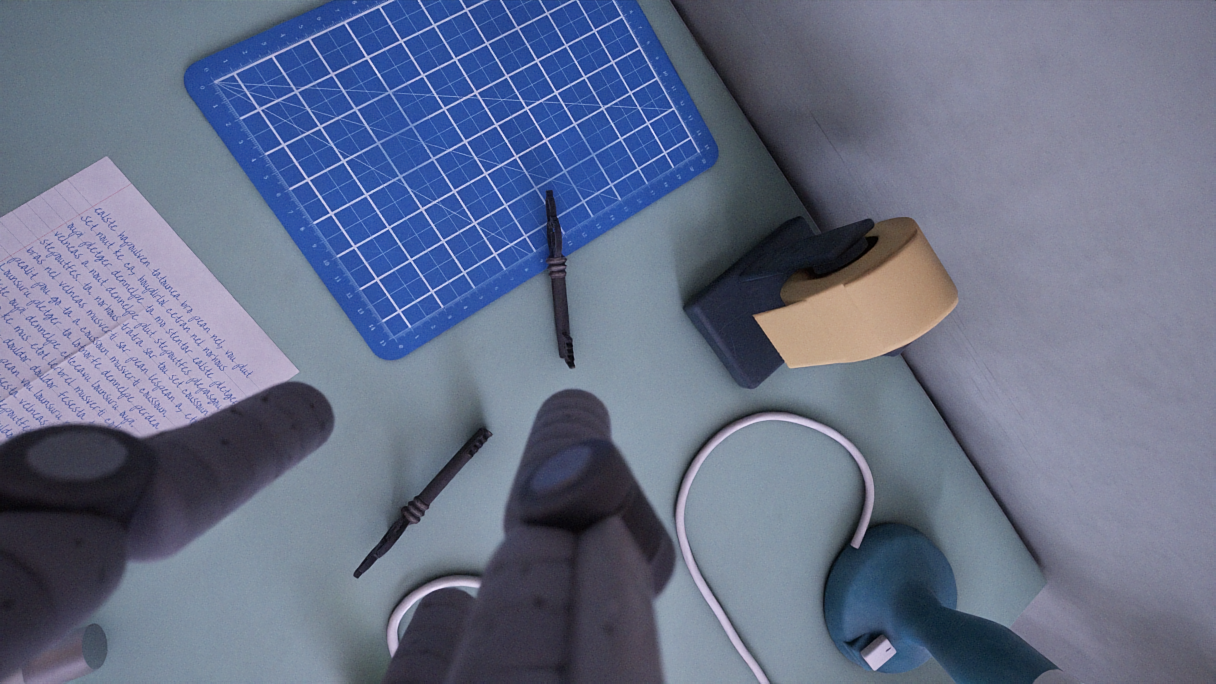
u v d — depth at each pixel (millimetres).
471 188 332
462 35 329
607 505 53
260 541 307
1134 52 196
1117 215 237
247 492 77
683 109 367
